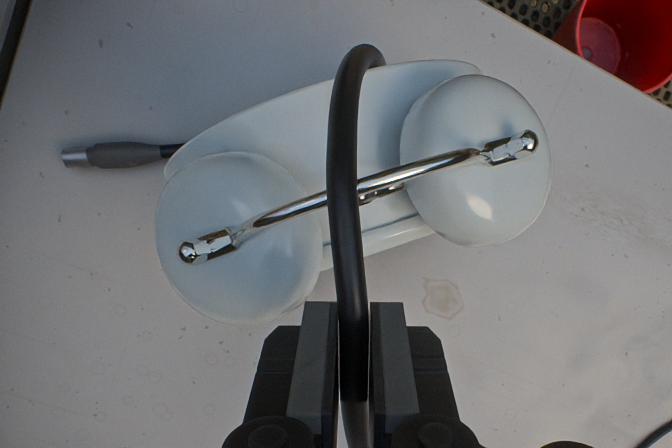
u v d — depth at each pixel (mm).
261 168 132
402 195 155
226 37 238
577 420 312
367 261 271
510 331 292
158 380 269
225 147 149
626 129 276
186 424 277
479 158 119
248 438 70
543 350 298
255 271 131
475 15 252
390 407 81
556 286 290
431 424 75
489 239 144
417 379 94
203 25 236
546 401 306
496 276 284
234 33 238
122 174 245
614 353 305
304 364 89
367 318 105
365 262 271
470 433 76
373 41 248
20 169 238
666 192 287
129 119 240
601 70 267
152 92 239
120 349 263
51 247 248
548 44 260
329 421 80
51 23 227
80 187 244
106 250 252
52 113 235
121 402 269
